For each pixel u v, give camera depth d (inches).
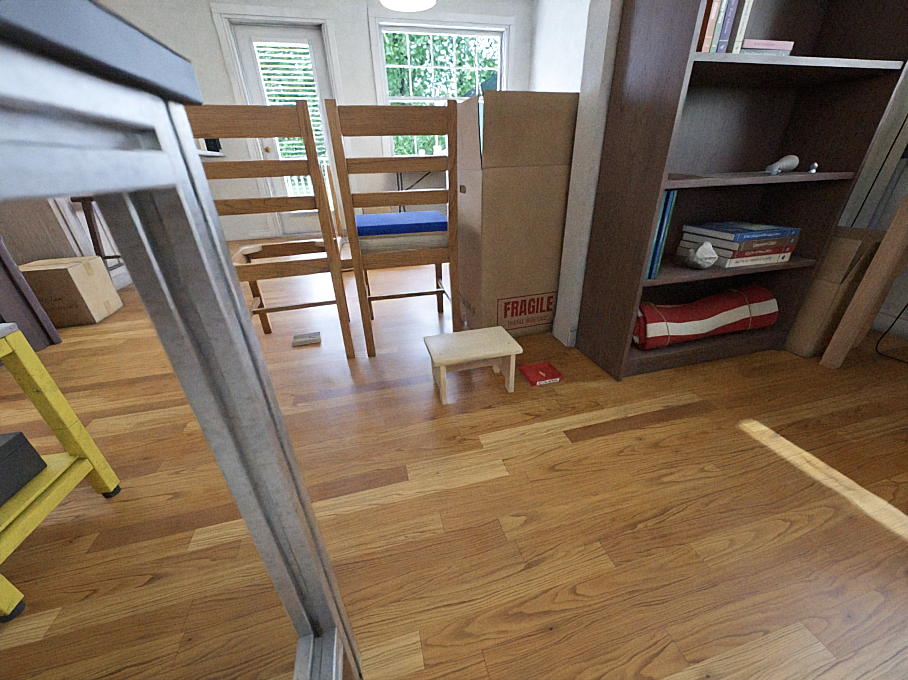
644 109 40.15
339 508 33.79
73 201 81.03
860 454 37.95
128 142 7.27
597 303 53.66
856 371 52.31
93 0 5.66
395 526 31.93
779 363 54.93
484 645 23.86
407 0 105.06
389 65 156.91
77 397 52.08
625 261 46.58
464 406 47.47
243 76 145.62
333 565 28.96
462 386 51.76
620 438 41.18
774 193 55.50
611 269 49.47
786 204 54.16
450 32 157.22
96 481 34.48
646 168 41.07
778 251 50.18
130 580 28.35
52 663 23.65
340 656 17.30
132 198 8.28
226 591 27.40
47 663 23.66
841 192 47.83
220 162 43.54
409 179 175.90
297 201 48.34
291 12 138.25
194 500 35.10
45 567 29.49
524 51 164.75
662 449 39.43
